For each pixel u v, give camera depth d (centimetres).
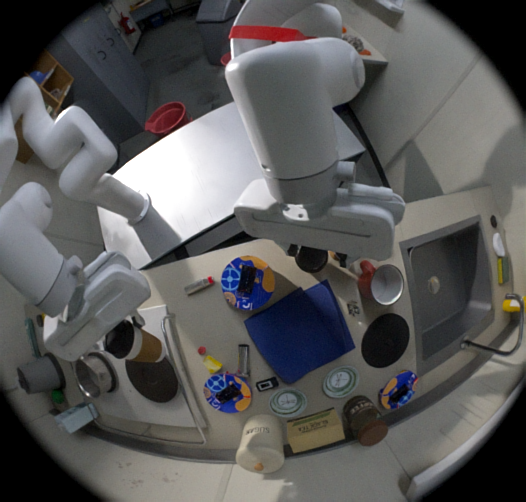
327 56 10.8
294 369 42.5
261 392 45.5
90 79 80.0
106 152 34.7
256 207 23.1
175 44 185.7
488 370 29.5
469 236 51.3
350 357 45.0
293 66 9.6
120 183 49.0
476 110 37.7
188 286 48.3
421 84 61.1
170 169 63.3
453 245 59.1
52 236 88.5
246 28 13.8
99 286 20.0
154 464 34.1
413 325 44.3
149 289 25.6
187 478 30.1
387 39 60.8
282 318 46.7
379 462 25.1
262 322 45.2
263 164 16.9
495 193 44.5
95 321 21.2
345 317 46.5
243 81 10.8
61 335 17.7
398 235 47.7
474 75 27.6
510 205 37.3
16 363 37.5
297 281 48.5
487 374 28.4
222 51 143.6
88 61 66.0
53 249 15.7
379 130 117.8
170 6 183.4
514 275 38.6
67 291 16.3
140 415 45.2
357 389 43.5
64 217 101.4
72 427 31.1
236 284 46.1
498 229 43.8
